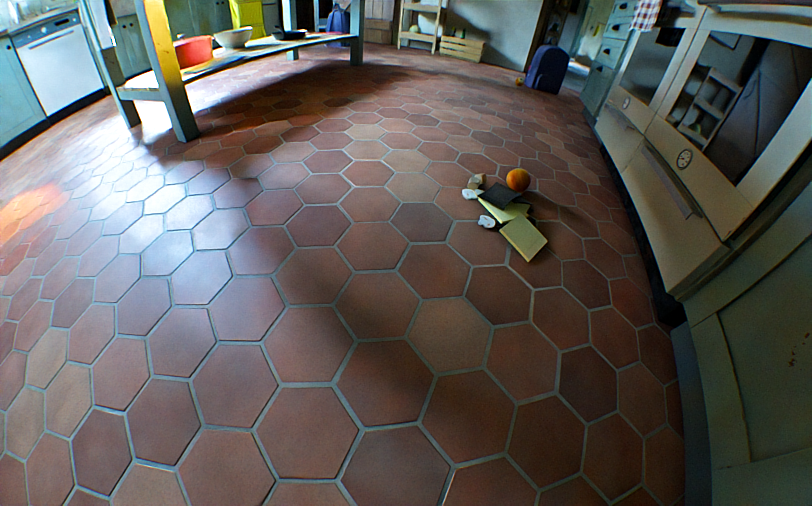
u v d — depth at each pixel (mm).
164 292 445
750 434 164
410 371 409
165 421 295
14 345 268
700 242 365
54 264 429
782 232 202
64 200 597
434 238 612
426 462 317
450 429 351
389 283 520
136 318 396
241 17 1801
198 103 1181
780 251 202
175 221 577
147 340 374
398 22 2583
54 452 192
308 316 456
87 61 1213
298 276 510
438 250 589
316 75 1532
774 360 173
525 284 545
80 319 361
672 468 275
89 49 1177
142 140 889
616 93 897
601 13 5632
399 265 553
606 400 377
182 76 793
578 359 433
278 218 613
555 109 1562
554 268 583
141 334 378
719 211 322
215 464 274
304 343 422
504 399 384
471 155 905
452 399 382
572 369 420
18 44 625
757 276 240
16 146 935
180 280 469
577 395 386
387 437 338
